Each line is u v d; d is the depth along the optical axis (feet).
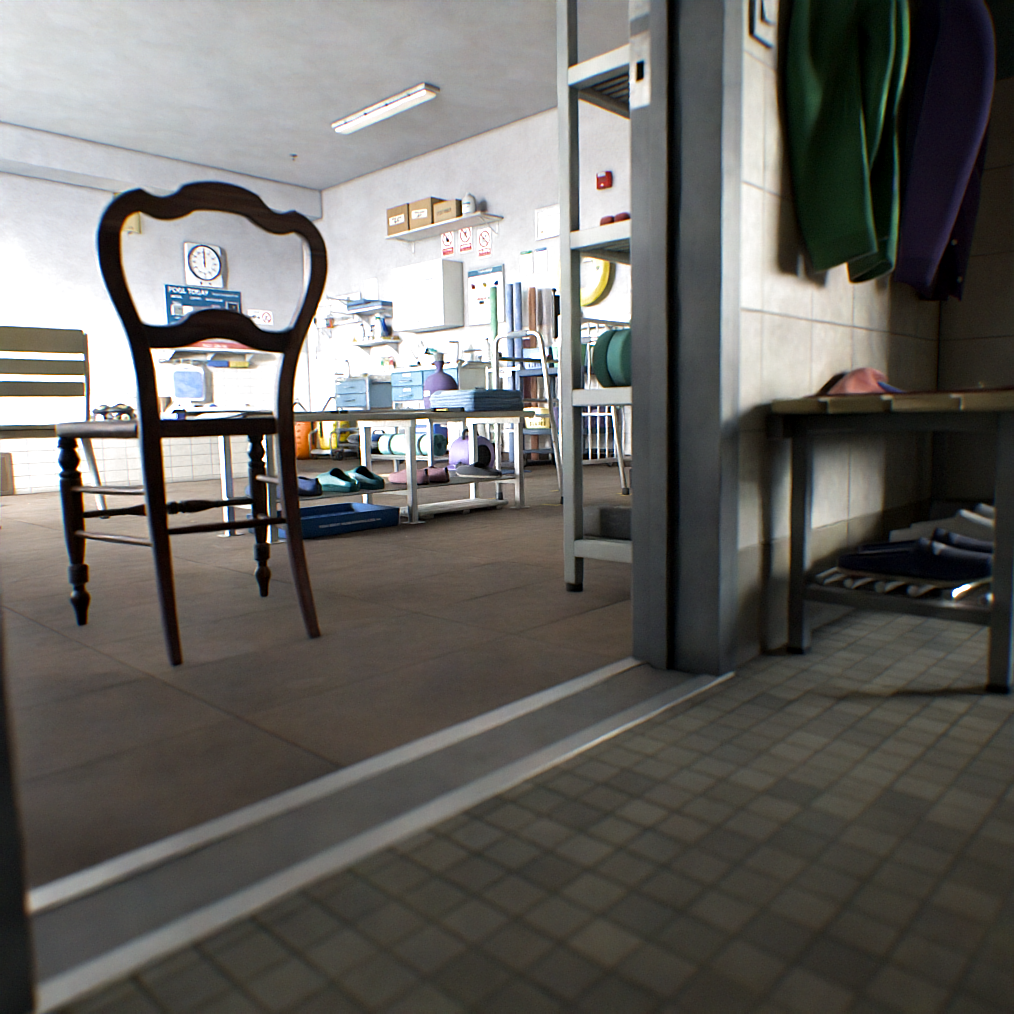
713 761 3.404
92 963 2.201
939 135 5.683
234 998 2.067
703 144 4.207
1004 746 3.493
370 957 2.213
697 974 2.124
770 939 2.253
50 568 8.309
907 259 5.819
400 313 26.507
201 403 28.873
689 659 4.564
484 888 2.526
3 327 11.323
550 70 20.113
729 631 4.500
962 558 4.418
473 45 18.668
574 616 5.891
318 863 2.673
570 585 6.702
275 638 5.466
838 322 5.412
